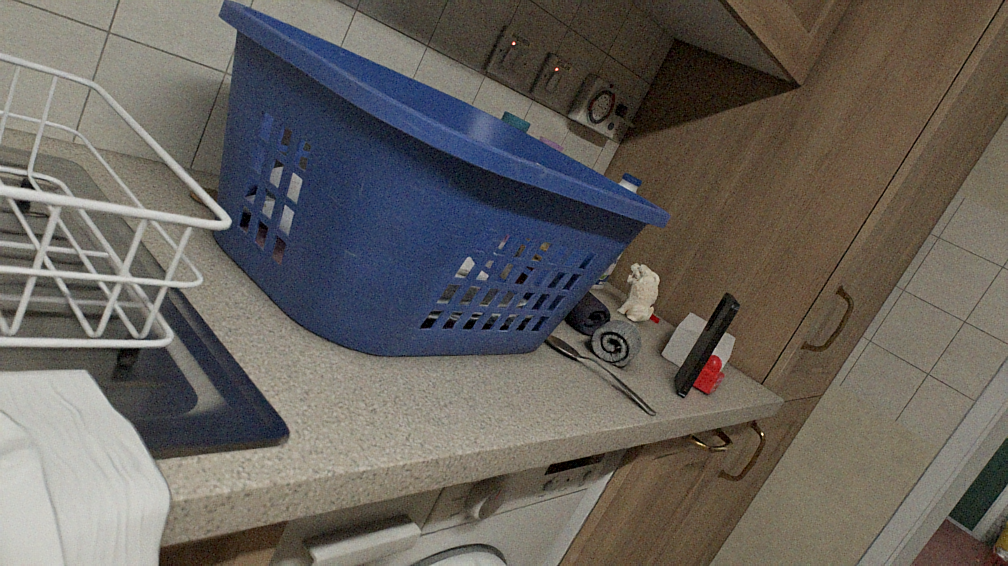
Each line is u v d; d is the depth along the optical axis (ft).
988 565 13.467
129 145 2.935
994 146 5.433
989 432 6.037
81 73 2.677
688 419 3.279
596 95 4.710
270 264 2.289
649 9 4.595
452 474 2.002
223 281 2.268
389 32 3.518
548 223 2.393
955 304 5.499
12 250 1.868
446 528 2.680
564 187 2.197
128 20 2.695
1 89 2.526
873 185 4.297
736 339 4.724
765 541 6.205
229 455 1.507
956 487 6.145
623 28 4.746
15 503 1.102
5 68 2.502
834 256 4.397
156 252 2.232
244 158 2.348
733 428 4.432
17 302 1.670
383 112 1.824
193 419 1.548
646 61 5.113
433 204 1.994
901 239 5.002
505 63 4.083
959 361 5.448
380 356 2.306
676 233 5.055
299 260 2.181
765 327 4.615
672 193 5.102
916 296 5.668
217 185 3.124
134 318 1.847
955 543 14.017
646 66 5.145
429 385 2.279
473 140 1.859
